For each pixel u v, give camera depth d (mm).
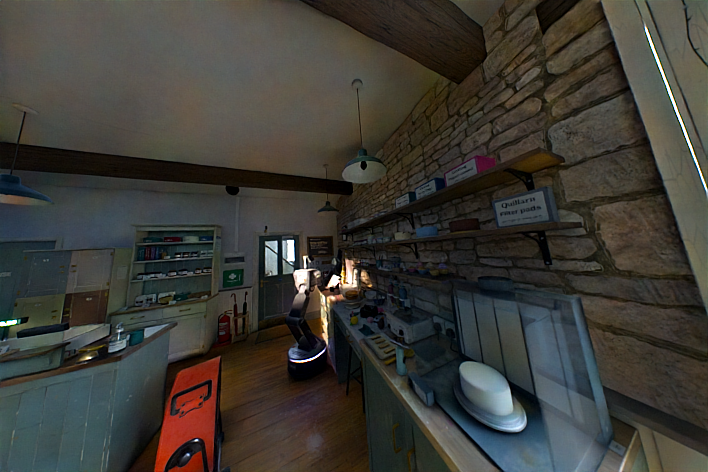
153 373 1399
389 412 814
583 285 662
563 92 700
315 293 3726
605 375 620
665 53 480
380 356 942
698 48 438
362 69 1183
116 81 1150
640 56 513
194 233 2999
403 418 701
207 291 2913
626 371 578
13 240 2266
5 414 933
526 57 809
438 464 540
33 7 803
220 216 3268
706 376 468
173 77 1150
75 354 1125
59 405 1006
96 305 2154
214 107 1399
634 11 520
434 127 1331
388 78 1259
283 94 1328
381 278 2163
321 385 1804
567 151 697
